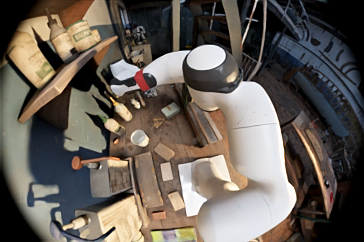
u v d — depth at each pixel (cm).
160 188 38.2
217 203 11.2
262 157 9.6
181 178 40.5
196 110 57.5
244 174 11.5
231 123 15.3
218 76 11.6
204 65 11.6
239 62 104.1
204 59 11.5
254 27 288.0
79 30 13.3
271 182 8.6
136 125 58.6
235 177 40.3
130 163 39.8
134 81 26.7
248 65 334.9
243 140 12.4
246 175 11.3
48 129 14.1
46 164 9.7
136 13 304.1
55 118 15.6
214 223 7.9
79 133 30.5
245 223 6.4
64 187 12.8
